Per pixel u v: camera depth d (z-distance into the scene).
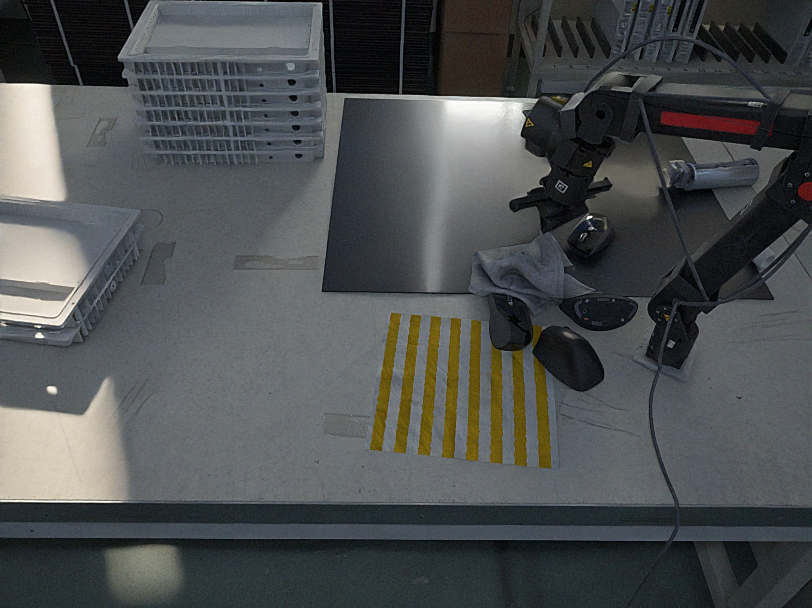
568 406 0.987
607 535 0.960
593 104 0.842
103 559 1.530
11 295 1.058
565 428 0.959
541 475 0.902
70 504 0.853
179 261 1.183
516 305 1.084
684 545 1.607
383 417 0.958
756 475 0.915
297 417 0.955
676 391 1.015
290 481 0.882
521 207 0.981
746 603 1.249
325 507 0.866
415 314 1.111
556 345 1.017
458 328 1.090
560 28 2.968
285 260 1.196
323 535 0.949
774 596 1.188
